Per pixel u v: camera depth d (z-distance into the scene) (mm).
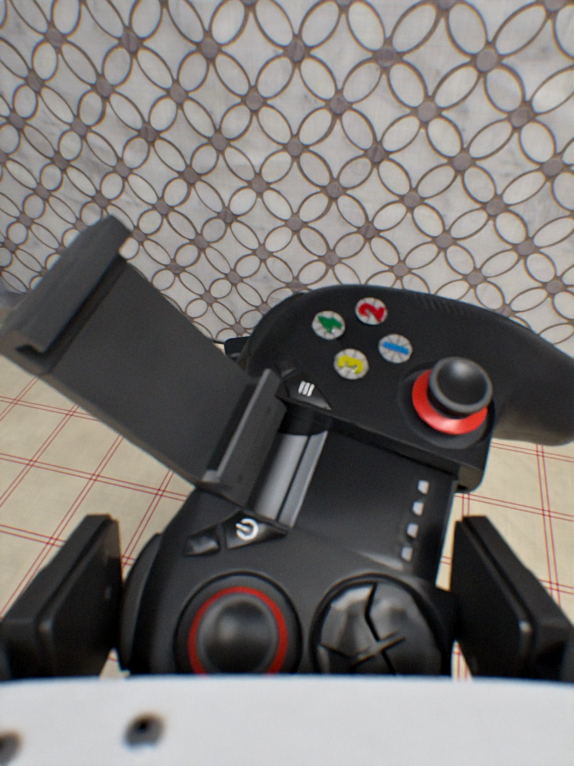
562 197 487
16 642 90
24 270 731
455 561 126
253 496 156
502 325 167
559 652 90
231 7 448
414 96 458
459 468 144
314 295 167
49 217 661
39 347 93
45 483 560
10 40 523
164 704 58
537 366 163
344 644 116
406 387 157
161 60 496
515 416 159
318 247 588
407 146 488
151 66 502
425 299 170
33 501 544
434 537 139
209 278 659
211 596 124
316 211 559
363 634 118
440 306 168
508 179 486
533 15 403
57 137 581
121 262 116
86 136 569
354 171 519
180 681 61
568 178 475
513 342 164
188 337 128
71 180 614
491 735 55
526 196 493
